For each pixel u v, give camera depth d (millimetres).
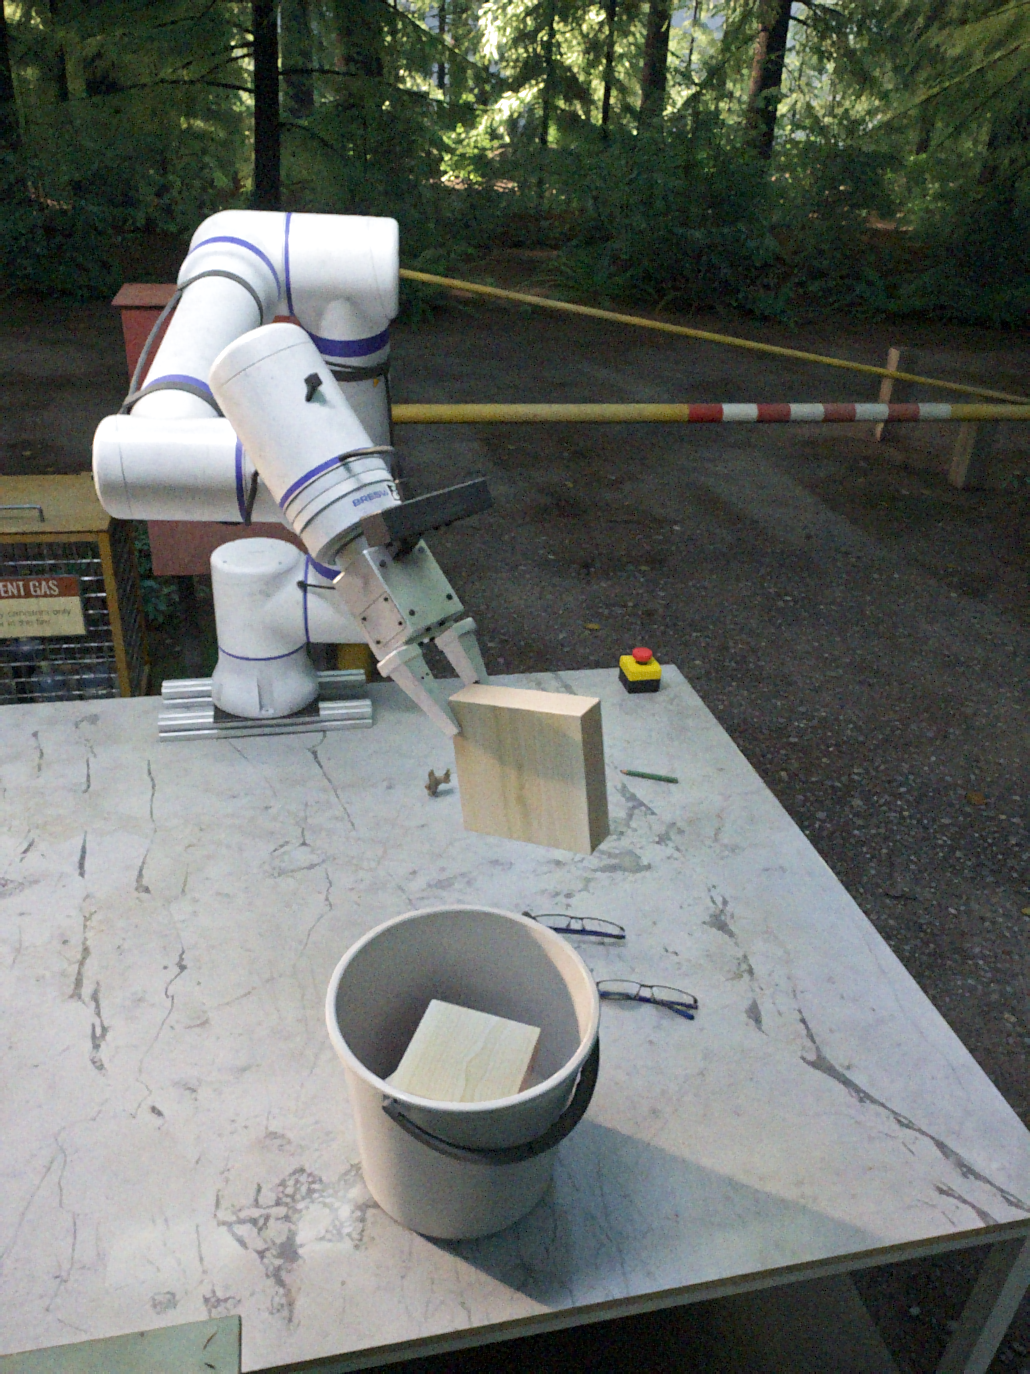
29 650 3160
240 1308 1018
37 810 1697
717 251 11335
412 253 14269
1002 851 3056
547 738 851
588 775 851
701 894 1598
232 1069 1267
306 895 1550
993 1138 1235
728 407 3426
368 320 1472
